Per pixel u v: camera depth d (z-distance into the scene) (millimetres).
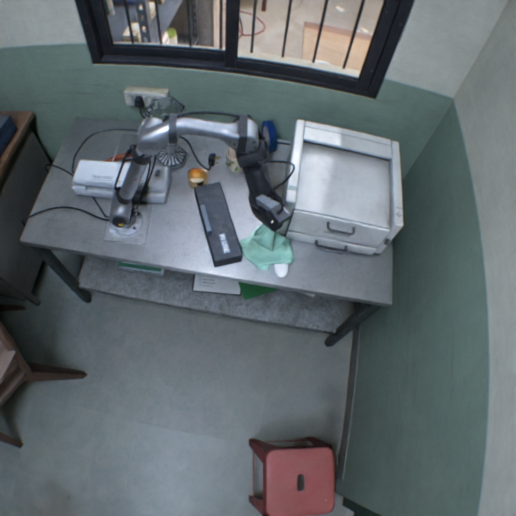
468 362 833
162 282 1775
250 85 1232
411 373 1150
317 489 1221
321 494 1213
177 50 1174
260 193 1010
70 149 1427
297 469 1250
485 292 813
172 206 1323
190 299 1746
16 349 1225
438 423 906
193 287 1764
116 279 1780
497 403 678
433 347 1038
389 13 867
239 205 1326
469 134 954
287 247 1239
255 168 968
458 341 903
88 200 1334
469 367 824
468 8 761
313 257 1254
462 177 990
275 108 1311
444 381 931
